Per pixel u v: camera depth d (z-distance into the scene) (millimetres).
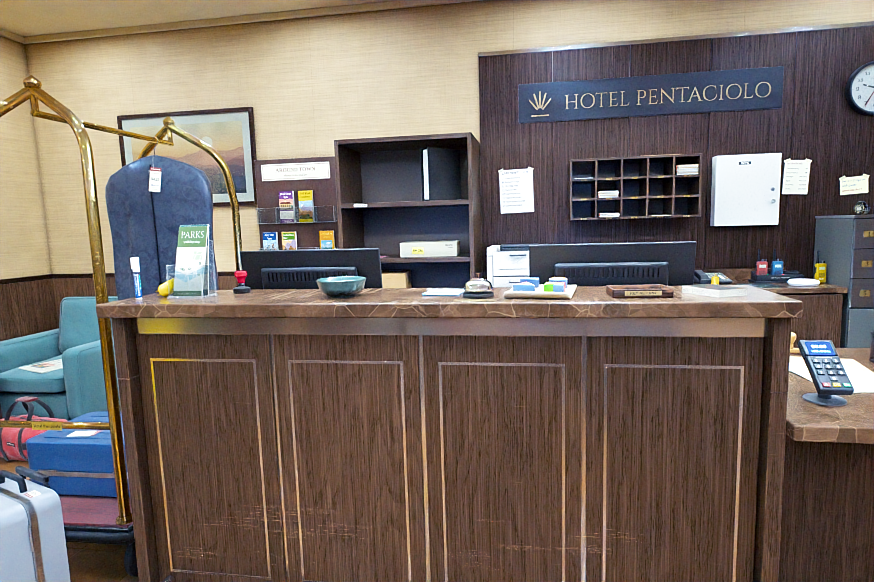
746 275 3529
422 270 3875
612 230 3626
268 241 3977
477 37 3628
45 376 3521
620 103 3511
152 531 1771
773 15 3333
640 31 3464
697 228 3539
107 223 4247
